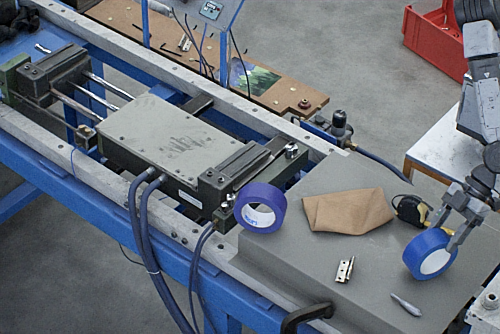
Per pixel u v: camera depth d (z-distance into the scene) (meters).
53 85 2.645
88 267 3.360
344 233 2.240
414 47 4.355
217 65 2.972
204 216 2.376
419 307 2.076
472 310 1.783
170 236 2.375
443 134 2.665
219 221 2.270
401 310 2.070
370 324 2.087
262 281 2.213
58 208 3.574
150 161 2.404
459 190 2.053
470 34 2.041
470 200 2.046
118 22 3.142
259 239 2.221
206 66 2.968
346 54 4.340
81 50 2.702
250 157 2.371
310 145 2.573
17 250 3.410
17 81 2.641
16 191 3.350
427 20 4.203
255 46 4.370
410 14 4.283
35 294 3.260
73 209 2.562
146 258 2.406
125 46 2.895
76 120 3.477
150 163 2.412
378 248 2.206
